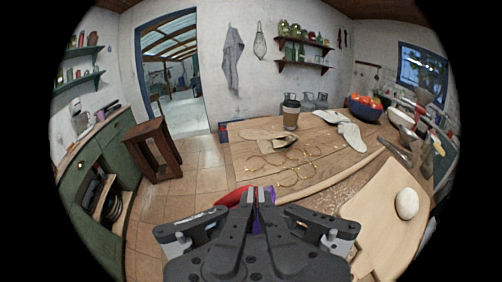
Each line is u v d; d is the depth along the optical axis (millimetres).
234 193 128
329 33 1429
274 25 1250
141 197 744
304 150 328
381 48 997
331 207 170
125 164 698
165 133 999
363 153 284
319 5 1089
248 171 272
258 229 145
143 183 905
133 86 1070
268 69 1593
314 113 548
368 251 53
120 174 585
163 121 960
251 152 332
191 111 2846
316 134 398
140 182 899
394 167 180
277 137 358
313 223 52
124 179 621
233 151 337
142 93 1199
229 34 1153
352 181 209
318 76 1847
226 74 1473
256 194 111
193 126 2102
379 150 258
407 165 163
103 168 453
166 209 724
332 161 278
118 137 657
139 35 788
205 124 2151
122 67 834
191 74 6340
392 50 772
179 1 693
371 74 1492
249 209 75
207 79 1439
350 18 1230
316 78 1859
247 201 89
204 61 1304
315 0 1027
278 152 327
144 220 545
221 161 1321
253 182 244
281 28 1166
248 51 1391
